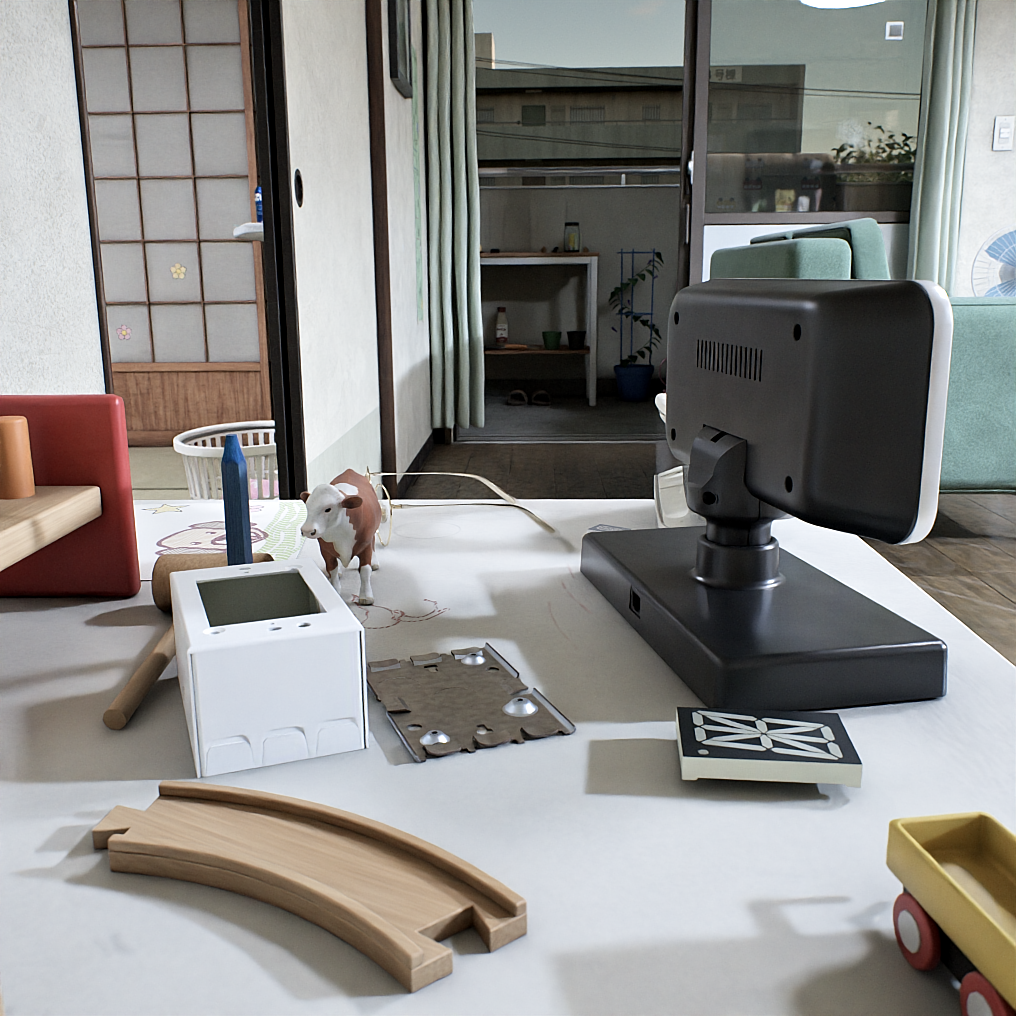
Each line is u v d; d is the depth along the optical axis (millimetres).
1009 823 380
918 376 443
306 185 1959
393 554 753
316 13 2048
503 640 575
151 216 3830
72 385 900
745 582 568
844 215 3862
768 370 512
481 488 3192
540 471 3457
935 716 472
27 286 821
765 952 310
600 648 561
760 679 469
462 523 844
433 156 3691
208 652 411
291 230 1841
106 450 632
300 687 428
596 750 441
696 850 365
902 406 449
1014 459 2375
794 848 365
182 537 803
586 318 5486
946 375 443
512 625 599
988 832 310
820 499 476
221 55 3693
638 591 580
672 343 645
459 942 316
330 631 428
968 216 3783
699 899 336
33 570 651
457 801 400
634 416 4748
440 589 668
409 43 3099
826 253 2403
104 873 354
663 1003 288
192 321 3913
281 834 363
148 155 3780
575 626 596
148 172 3794
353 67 2459
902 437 451
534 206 5365
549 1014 284
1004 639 1852
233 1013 286
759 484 529
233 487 546
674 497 812
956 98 3585
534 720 469
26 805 400
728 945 313
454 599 648
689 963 305
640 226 5370
